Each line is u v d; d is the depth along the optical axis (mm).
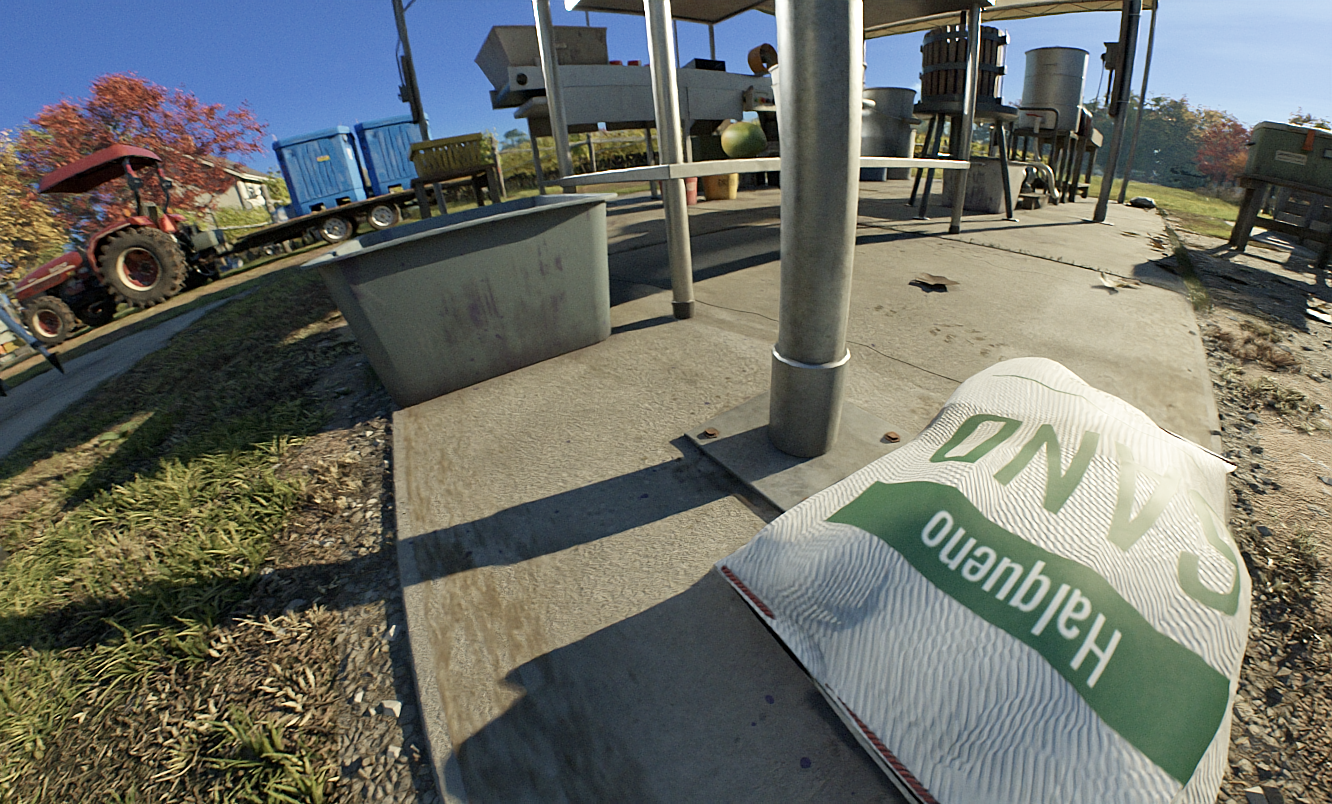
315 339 922
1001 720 115
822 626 190
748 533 317
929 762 123
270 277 2875
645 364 595
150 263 3816
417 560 309
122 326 2594
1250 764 95
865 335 619
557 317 612
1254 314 586
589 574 295
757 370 550
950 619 154
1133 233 1431
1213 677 85
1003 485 190
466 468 416
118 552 281
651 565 299
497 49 1850
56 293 3238
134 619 212
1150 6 2126
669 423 461
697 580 284
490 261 516
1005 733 112
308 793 147
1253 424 321
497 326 565
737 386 518
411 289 474
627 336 692
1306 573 158
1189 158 47384
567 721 201
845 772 164
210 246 4462
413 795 163
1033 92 2258
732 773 172
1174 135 47003
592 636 250
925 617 162
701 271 1026
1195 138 44657
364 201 5365
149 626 210
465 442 459
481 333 556
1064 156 2271
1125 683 102
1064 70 2020
